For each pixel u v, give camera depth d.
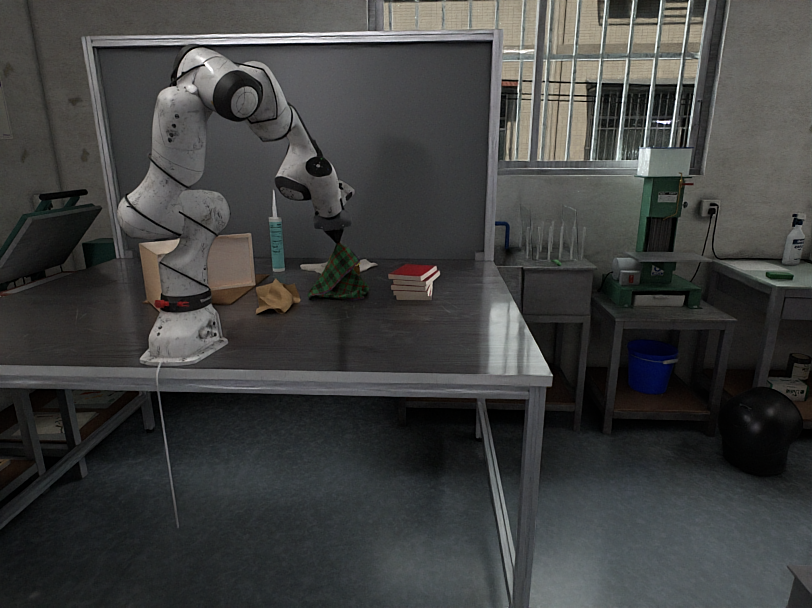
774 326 2.434
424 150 2.304
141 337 1.429
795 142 2.785
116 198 2.411
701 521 2.067
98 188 3.068
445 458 2.495
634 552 1.910
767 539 1.971
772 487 2.272
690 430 2.733
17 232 2.292
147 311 1.660
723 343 2.532
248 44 2.198
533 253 2.816
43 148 2.935
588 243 2.995
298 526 2.049
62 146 3.012
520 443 2.620
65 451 2.315
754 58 2.686
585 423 2.807
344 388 1.235
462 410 2.953
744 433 2.292
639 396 2.797
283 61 2.236
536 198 2.942
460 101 2.240
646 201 2.684
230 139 2.339
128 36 2.206
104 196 3.079
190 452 2.554
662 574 1.811
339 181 1.613
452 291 1.877
